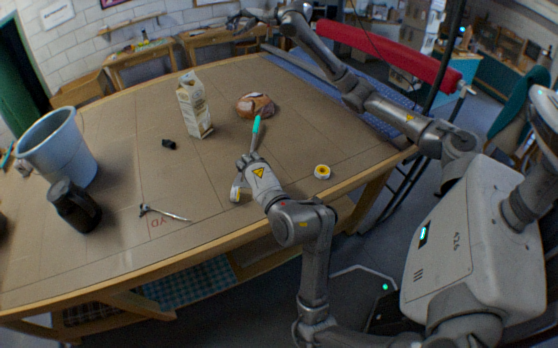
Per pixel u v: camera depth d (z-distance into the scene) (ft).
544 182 0.467
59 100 6.091
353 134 2.754
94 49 6.758
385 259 4.362
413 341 0.731
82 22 5.713
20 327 1.651
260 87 3.729
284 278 4.273
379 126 2.873
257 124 2.731
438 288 0.877
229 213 2.018
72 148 1.943
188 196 2.165
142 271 1.618
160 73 9.078
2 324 1.306
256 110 2.935
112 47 7.140
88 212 1.651
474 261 0.676
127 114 3.413
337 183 2.213
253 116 2.987
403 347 0.744
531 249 0.549
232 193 1.995
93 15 5.785
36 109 8.511
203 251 1.776
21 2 3.441
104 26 6.101
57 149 1.747
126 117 3.344
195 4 7.523
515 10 7.628
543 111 0.367
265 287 4.156
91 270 1.578
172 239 1.838
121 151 2.717
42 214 1.982
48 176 1.826
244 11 1.946
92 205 1.856
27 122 7.496
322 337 1.323
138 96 3.876
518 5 7.040
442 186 1.425
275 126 2.906
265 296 4.025
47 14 4.547
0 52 4.887
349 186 2.259
